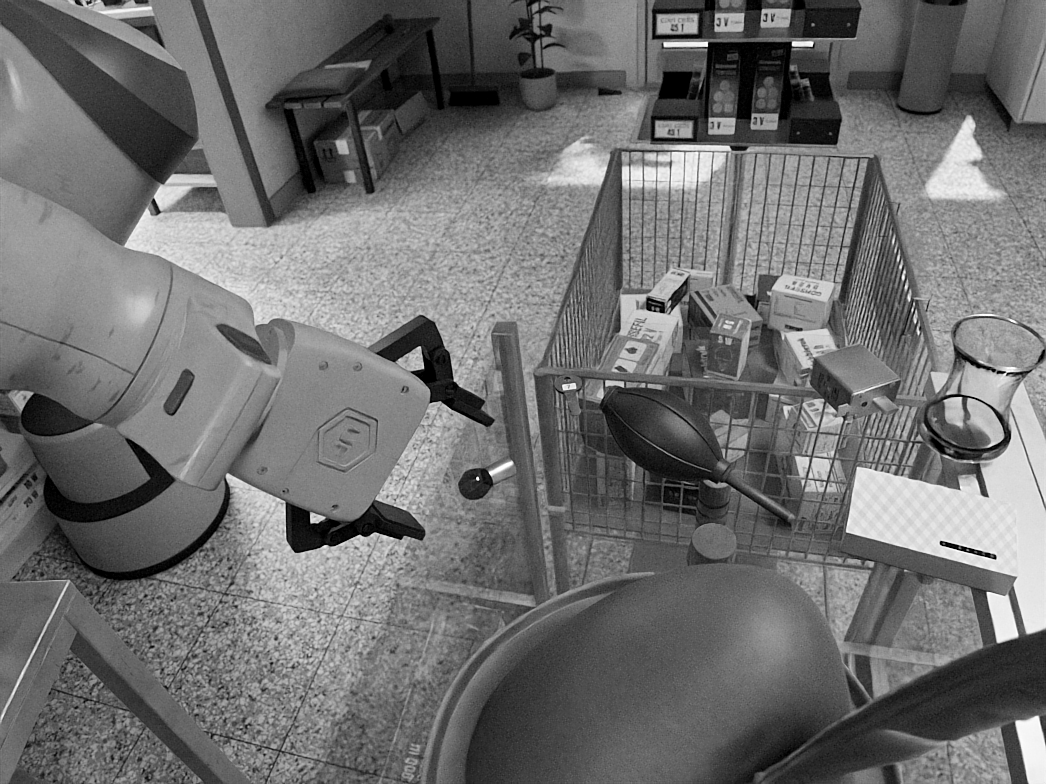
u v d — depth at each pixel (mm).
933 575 445
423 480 1843
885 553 450
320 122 3329
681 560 1416
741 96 1531
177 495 1644
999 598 445
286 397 387
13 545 1682
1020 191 2671
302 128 3189
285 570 1668
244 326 351
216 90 2616
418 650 1485
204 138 2768
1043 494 494
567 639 350
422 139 3552
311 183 3180
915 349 901
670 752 283
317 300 2529
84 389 319
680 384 831
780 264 2432
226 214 3132
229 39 2645
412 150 3458
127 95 339
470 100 3910
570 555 1630
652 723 288
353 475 430
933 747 261
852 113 3341
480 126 3608
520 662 395
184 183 3046
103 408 327
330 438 412
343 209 3049
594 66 3812
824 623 303
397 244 2775
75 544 1638
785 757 280
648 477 1120
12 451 1738
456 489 1810
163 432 321
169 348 328
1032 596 437
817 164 2969
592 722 304
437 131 3613
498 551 1656
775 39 1346
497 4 3714
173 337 329
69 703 1453
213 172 2865
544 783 313
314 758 1333
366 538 1719
